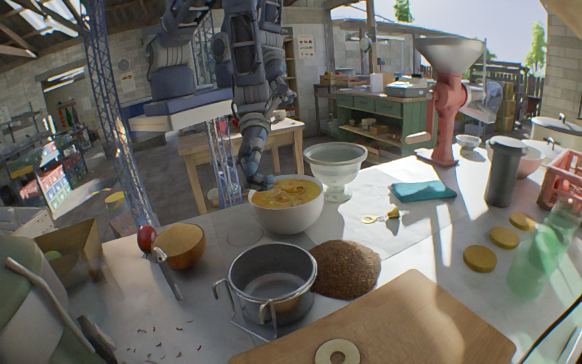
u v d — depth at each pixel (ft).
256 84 1.680
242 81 1.635
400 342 0.912
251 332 1.092
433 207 1.901
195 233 1.528
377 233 1.696
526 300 0.984
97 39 2.178
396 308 1.071
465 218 1.718
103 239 7.079
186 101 2.287
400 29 19.053
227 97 2.692
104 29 2.199
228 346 1.040
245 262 1.320
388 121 10.969
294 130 6.228
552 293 0.961
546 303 0.924
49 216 3.864
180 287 1.391
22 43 9.352
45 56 11.733
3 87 10.804
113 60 14.252
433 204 1.940
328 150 2.286
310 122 15.068
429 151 2.942
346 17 16.717
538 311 0.903
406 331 0.954
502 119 13.604
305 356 0.916
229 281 1.106
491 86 13.602
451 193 1.997
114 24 13.456
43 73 12.099
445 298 1.065
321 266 1.376
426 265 1.368
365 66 19.128
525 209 1.692
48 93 22.422
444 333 0.904
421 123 8.019
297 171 6.827
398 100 7.489
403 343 0.905
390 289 1.178
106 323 1.126
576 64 3.701
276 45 2.108
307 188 1.851
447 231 1.616
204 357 0.986
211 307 1.253
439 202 1.956
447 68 2.143
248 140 1.476
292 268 1.405
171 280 1.226
